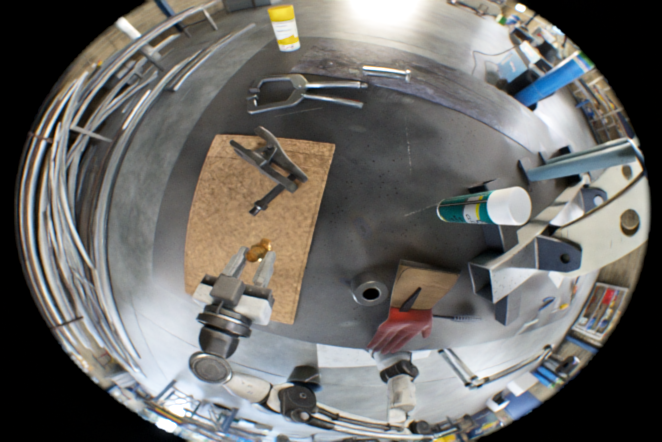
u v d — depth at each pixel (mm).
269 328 343
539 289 343
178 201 356
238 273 250
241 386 93
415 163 359
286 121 363
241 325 160
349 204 355
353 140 361
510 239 292
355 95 366
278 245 348
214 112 366
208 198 352
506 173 359
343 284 349
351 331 343
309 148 356
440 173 358
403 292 325
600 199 175
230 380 94
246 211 351
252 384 102
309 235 349
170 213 355
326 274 350
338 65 369
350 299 347
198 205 351
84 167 1010
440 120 364
